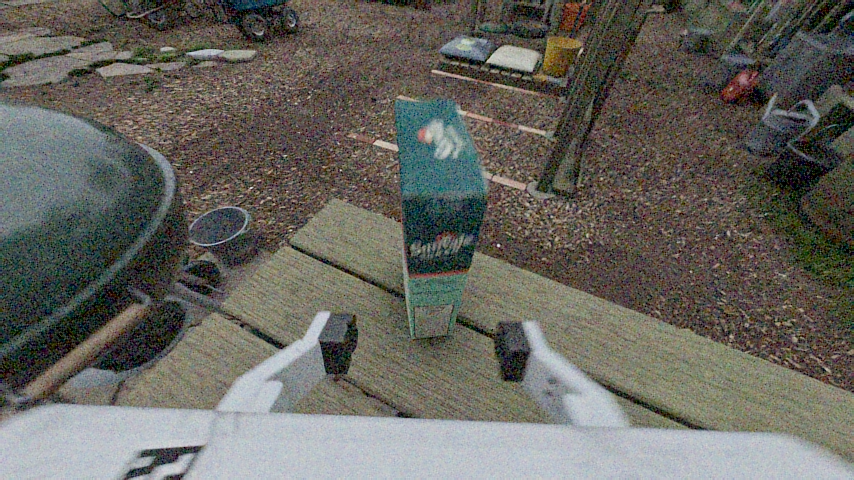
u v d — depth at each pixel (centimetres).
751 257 136.9
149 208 43.0
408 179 11.5
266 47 307.1
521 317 26.3
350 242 31.4
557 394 8.9
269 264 29.0
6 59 255.6
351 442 5.8
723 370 23.9
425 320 21.1
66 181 35.4
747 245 143.6
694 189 171.2
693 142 211.6
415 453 5.7
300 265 29.1
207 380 21.8
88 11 368.6
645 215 154.7
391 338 24.5
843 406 22.5
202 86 236.3
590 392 8.0
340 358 9.9
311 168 169.8
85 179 37.0
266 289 27.1
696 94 271.2
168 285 48.9
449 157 12.6
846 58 199.0
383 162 175.4
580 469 5.6
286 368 8.5
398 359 23.4
